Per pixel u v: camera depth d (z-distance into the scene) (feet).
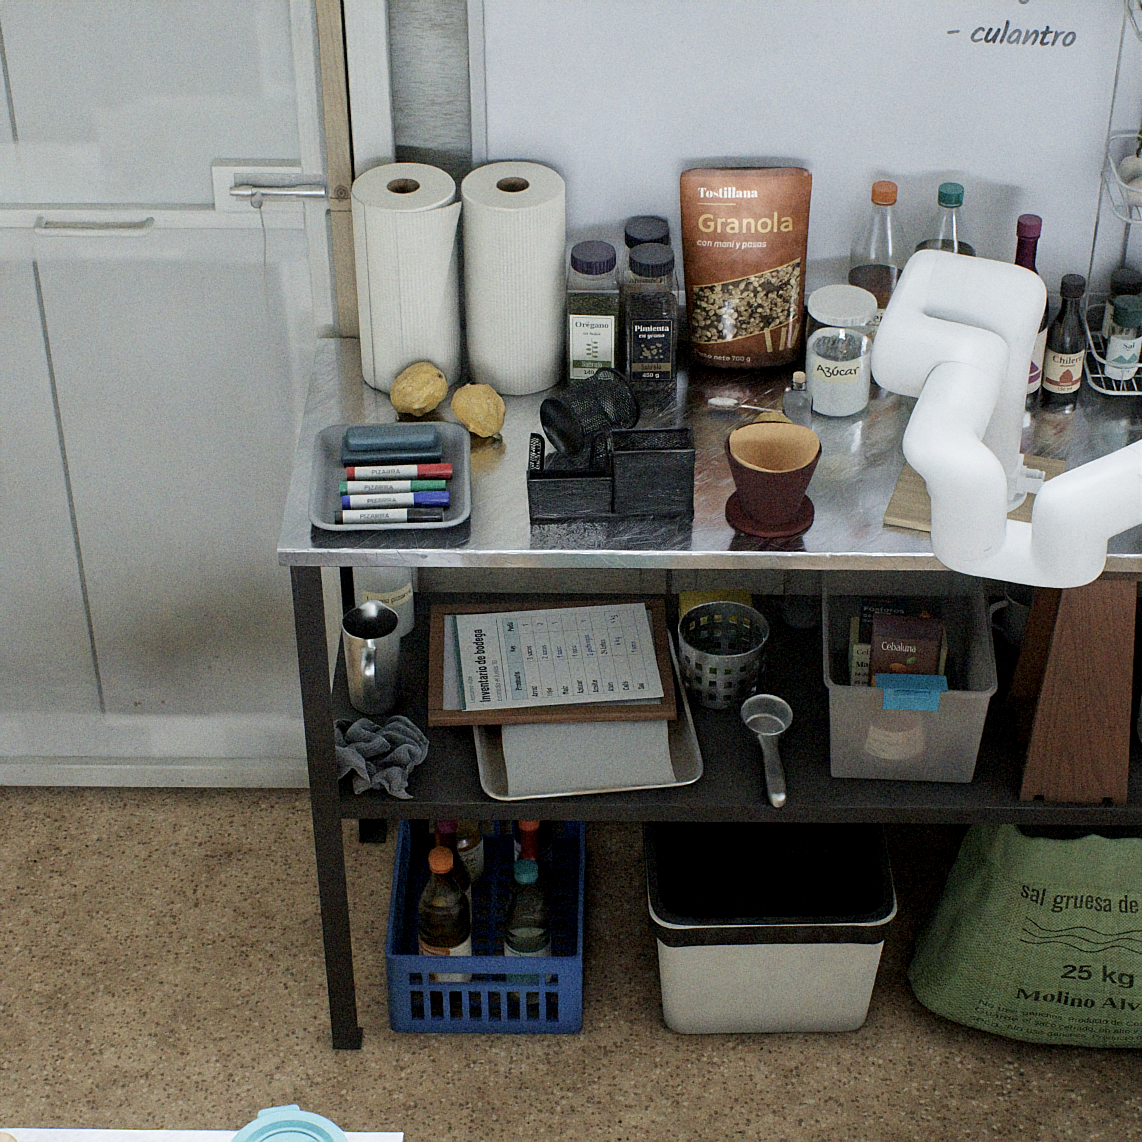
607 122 10.520
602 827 12.868
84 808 13.009
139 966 12.075
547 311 10.585
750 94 10.431
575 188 10.710
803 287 10.741
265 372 11.629
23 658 12.682
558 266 10.516
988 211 10.738
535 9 10.222
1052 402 10.707
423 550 9.850
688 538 9.902
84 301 11.418
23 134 10.917
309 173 10.906
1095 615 10.211
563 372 10.874
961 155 10.581
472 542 9.887
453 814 10.756
